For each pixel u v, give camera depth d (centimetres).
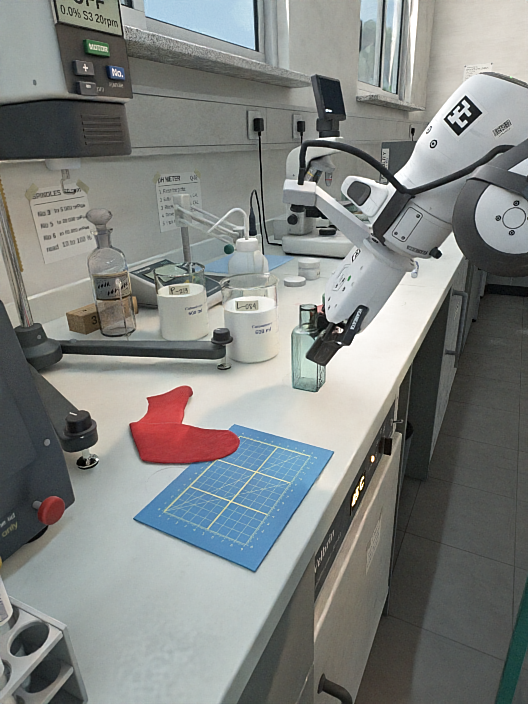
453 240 159.6
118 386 69.7
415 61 362.6
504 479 181.7
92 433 51.6
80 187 104.0
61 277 103.4
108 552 40.8
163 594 36.7
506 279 381.4
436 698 111.6
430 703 110.7
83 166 104.1
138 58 113.5
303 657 50.4
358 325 55.4
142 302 102.7
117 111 52.9
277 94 177.2
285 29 177.7
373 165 46.6
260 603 35.6
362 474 78.6
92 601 36.4
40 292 99.3
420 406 171.9
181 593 36.7
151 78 118.3
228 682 30.5
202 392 66.9
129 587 37.4
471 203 38.6
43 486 40.5
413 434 177.6
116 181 113.2
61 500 39.5
